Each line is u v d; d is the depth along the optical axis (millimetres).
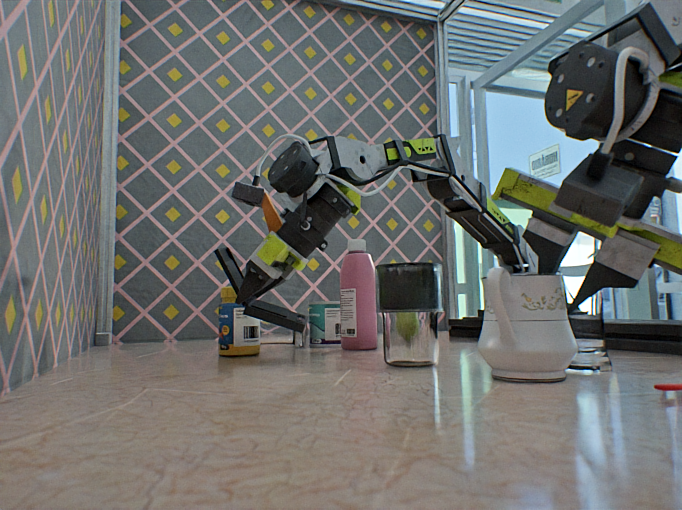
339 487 191
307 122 1366
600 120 368
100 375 559
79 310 857
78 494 191
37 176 540
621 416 305
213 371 571
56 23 630
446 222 1450
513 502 174
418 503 174
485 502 174
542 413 316
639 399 358
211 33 1301
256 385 456
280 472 210
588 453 230
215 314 1227
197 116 1265
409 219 1442
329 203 669
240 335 750
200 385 464
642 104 369
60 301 684
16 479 211
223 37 1311
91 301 1015
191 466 221
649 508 168
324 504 175
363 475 204
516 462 218
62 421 322
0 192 415
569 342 445
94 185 1025
